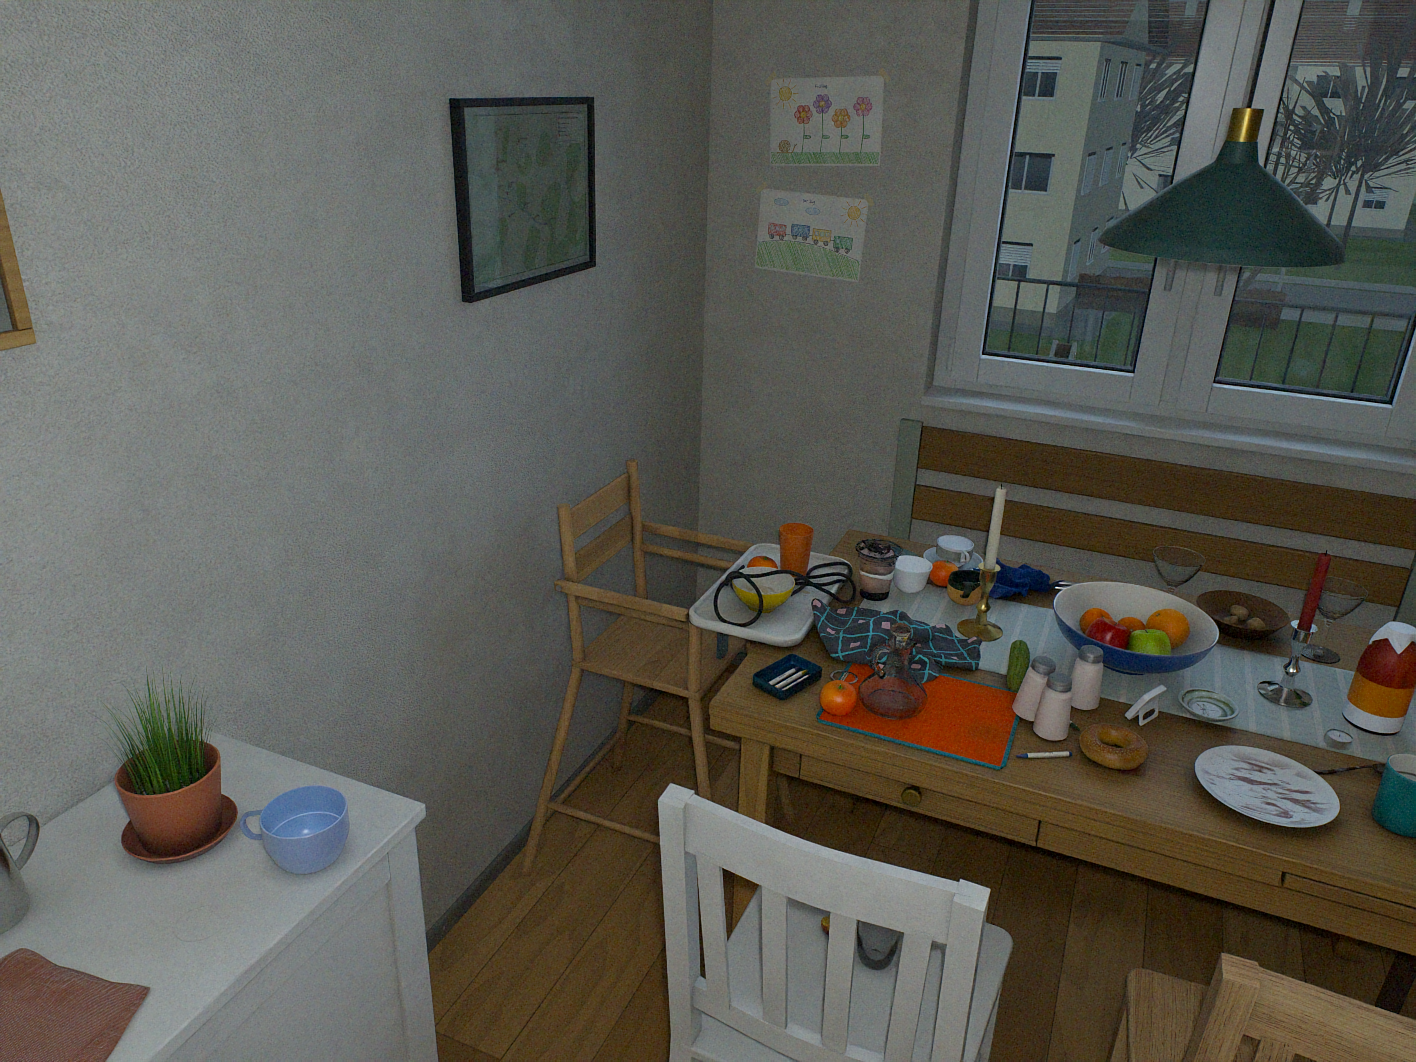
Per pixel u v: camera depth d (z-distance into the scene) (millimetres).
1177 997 1622
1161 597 2035
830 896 1228
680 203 2709
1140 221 1577
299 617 1700
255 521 1575
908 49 2522
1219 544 2615
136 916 1191
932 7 2469
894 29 2519
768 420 3025
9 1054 1019
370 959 1371
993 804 1653
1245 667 1967
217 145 1392
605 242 2389
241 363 1495
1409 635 1713
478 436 2069
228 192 1421
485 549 2168
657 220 2607
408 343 1822
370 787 1412
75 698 1351
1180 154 2441
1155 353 2616
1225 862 1529
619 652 2277
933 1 2463
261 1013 1193
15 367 1200
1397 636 1719
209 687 1554
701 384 3064
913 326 2756
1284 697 1858
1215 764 1666
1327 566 1771
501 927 2316
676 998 1477
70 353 1257
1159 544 2674
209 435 1467
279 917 1194
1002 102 2553
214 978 1113
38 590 1276
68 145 1209
